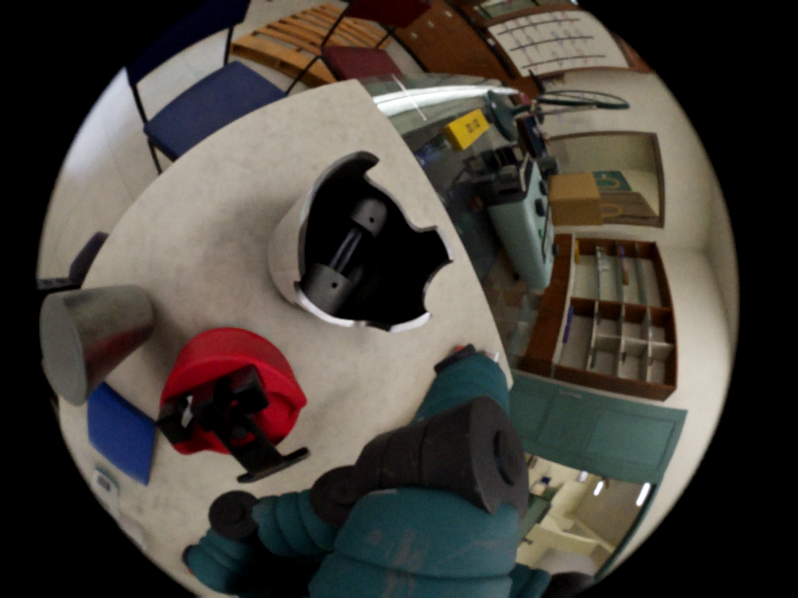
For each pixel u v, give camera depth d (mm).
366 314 106
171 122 227
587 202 423
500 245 685
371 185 92
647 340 738
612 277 1379
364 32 763
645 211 1086
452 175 516
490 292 579
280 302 117
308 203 52
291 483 122
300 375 127
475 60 943
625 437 549
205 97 265
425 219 182
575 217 492
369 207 100
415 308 94
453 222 541
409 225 107
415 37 937
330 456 144
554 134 1285
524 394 1253
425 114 468
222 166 83
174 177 65
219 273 93
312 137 113
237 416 71
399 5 248
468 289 234
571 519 1720
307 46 598
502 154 262
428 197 183
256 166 96
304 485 129
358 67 537
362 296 128
